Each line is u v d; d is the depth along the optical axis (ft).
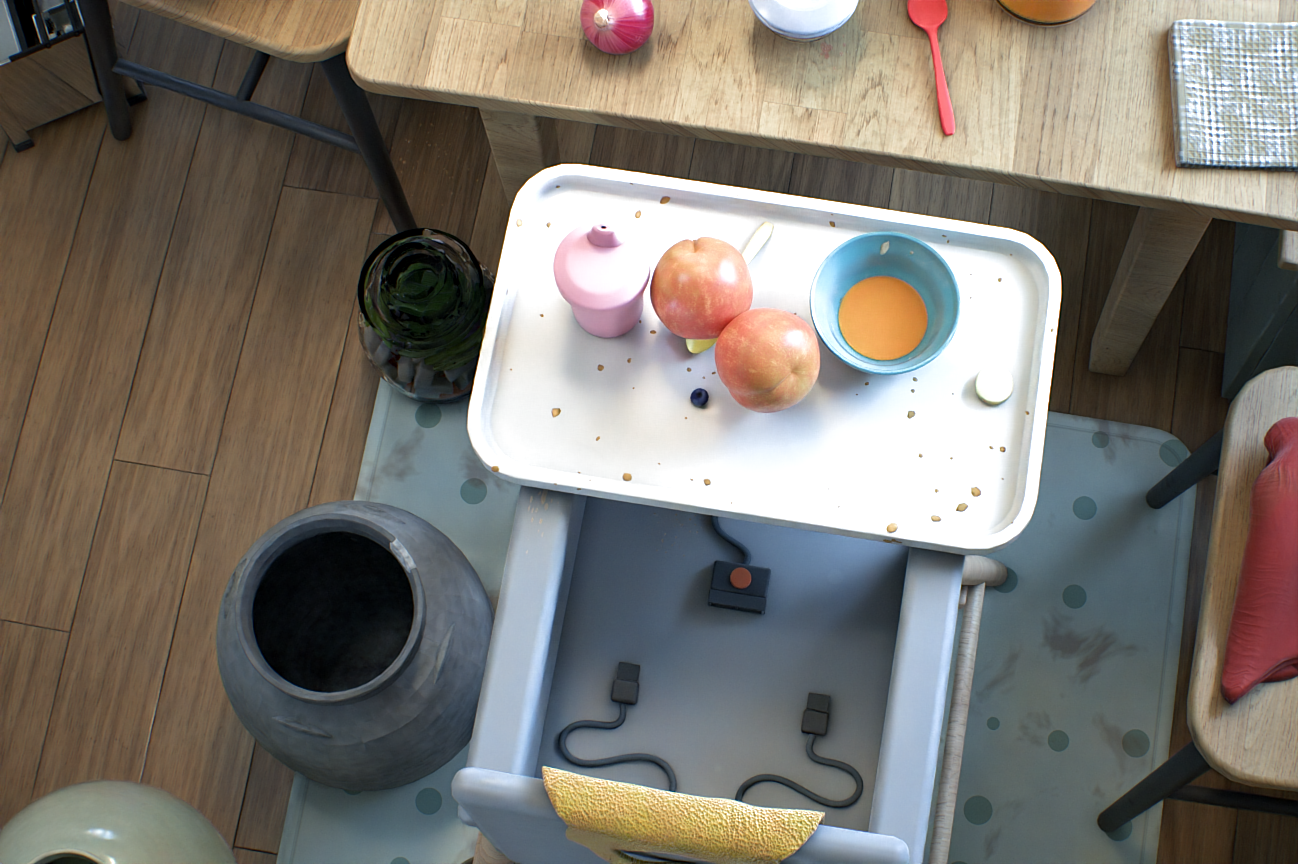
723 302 5.518
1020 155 6.007
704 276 5.496
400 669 7.100
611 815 4.818
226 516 8.267
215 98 8.098
